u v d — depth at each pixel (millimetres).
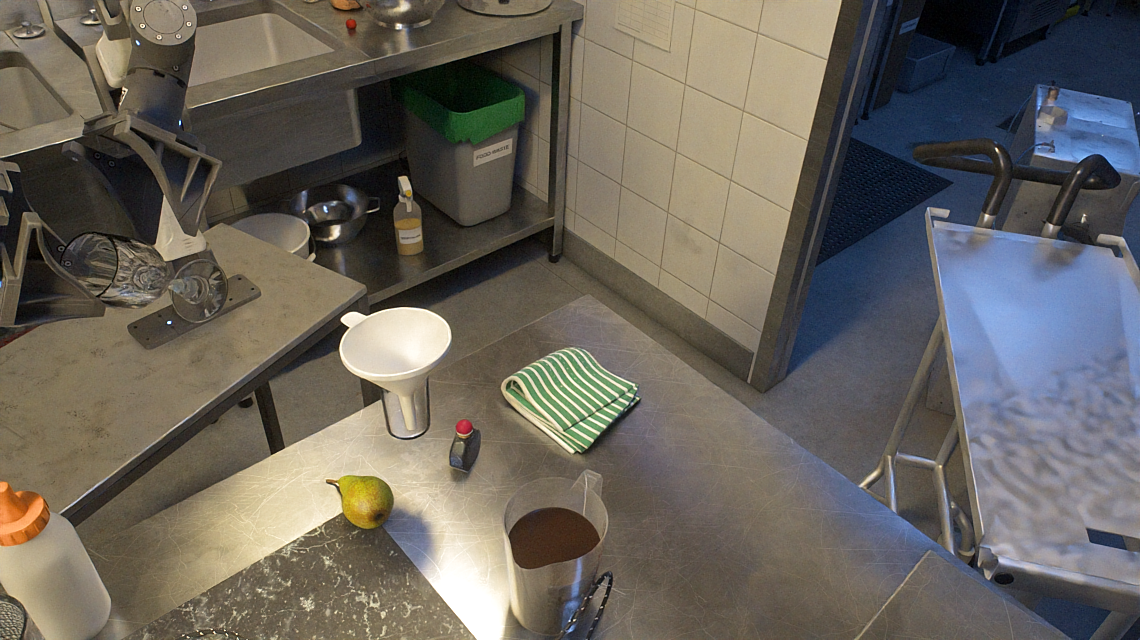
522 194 2923
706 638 886
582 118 2621
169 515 977
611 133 2545
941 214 1547
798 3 1890
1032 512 1024
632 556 961
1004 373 1222
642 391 1173
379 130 3000
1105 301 1372
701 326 2568
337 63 2007
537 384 1125
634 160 2513
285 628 871
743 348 2464
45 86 1923
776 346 2373
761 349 2415
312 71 1965
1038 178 1645
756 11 1982
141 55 813
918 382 1798
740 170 2213
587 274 2911
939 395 2422
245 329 1335
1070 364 1244
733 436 1114
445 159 2614
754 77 2061
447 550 957
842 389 2512
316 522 979
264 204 2838
